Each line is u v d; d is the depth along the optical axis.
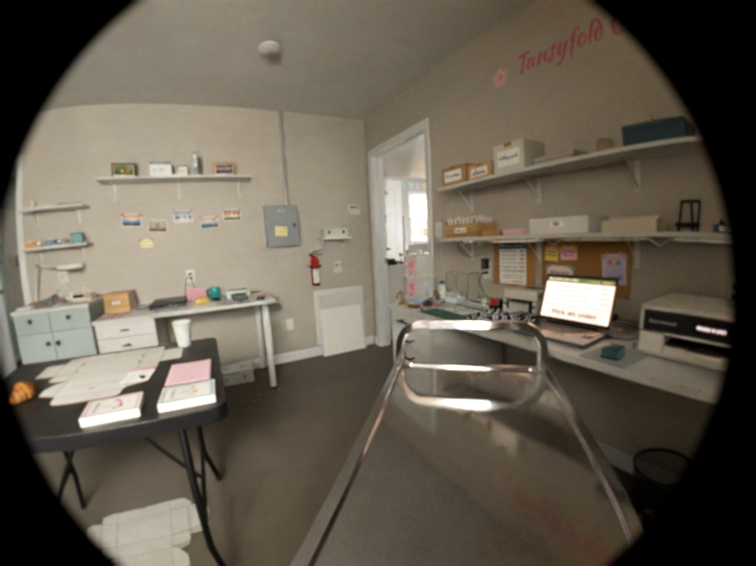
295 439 1.895
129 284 2.530
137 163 2.453
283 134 2.961
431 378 0.900
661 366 0.848
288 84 2.413
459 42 1.930
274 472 1.602
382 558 0.370
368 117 3.202
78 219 2.299
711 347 0.789
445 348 1.793
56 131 2.124
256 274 2.997
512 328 0.921
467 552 0.368
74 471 1.199
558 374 1.699
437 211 2.451
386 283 3.474
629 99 1.196
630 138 1.077
